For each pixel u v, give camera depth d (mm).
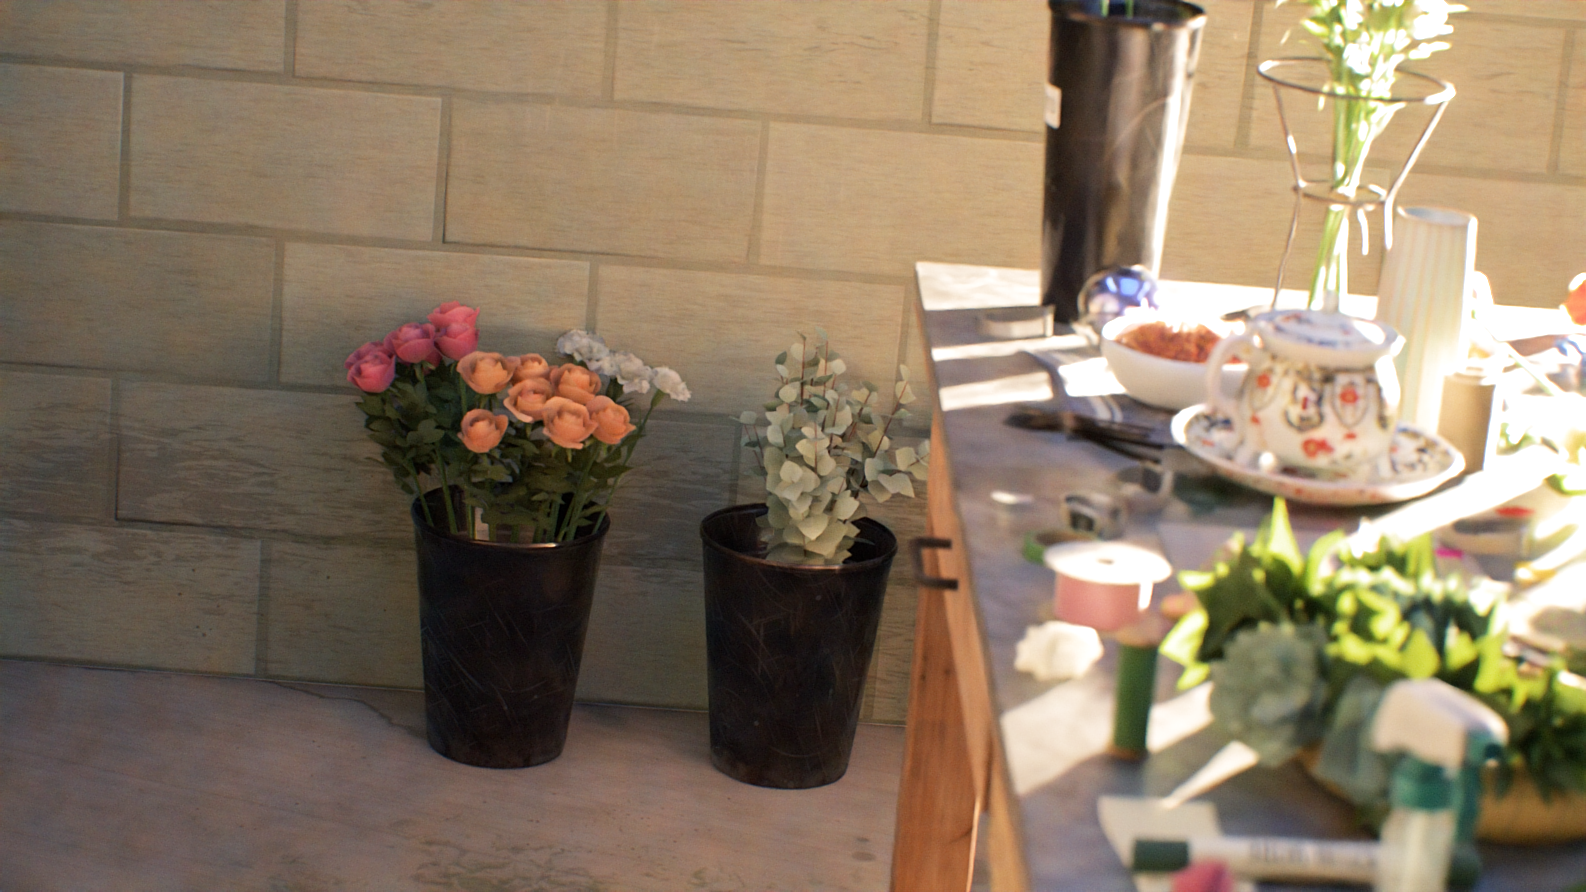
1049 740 2659
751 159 4991
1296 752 2591
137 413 5081
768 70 4958
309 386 5075
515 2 4928
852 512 4832
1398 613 2684
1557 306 5060
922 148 4991
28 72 4946
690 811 4876
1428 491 3289
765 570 4855
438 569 4882
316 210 5005
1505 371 3684
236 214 5005
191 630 5170
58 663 5183
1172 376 3400
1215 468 3232
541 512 4837
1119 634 2623
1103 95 3624
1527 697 2507
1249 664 2581
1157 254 3706
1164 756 2647
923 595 3903
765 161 4994
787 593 4860
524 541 5074
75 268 5023
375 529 5131
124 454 5097
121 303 5037
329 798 4820
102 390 5072
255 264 5025
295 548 5139
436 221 5012
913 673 3956
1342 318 3242
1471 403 3314
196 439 5092
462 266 5028
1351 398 3211
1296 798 2592
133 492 5112
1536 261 5042
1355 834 2540
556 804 4862
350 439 5094
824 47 4950
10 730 4945
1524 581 3076
